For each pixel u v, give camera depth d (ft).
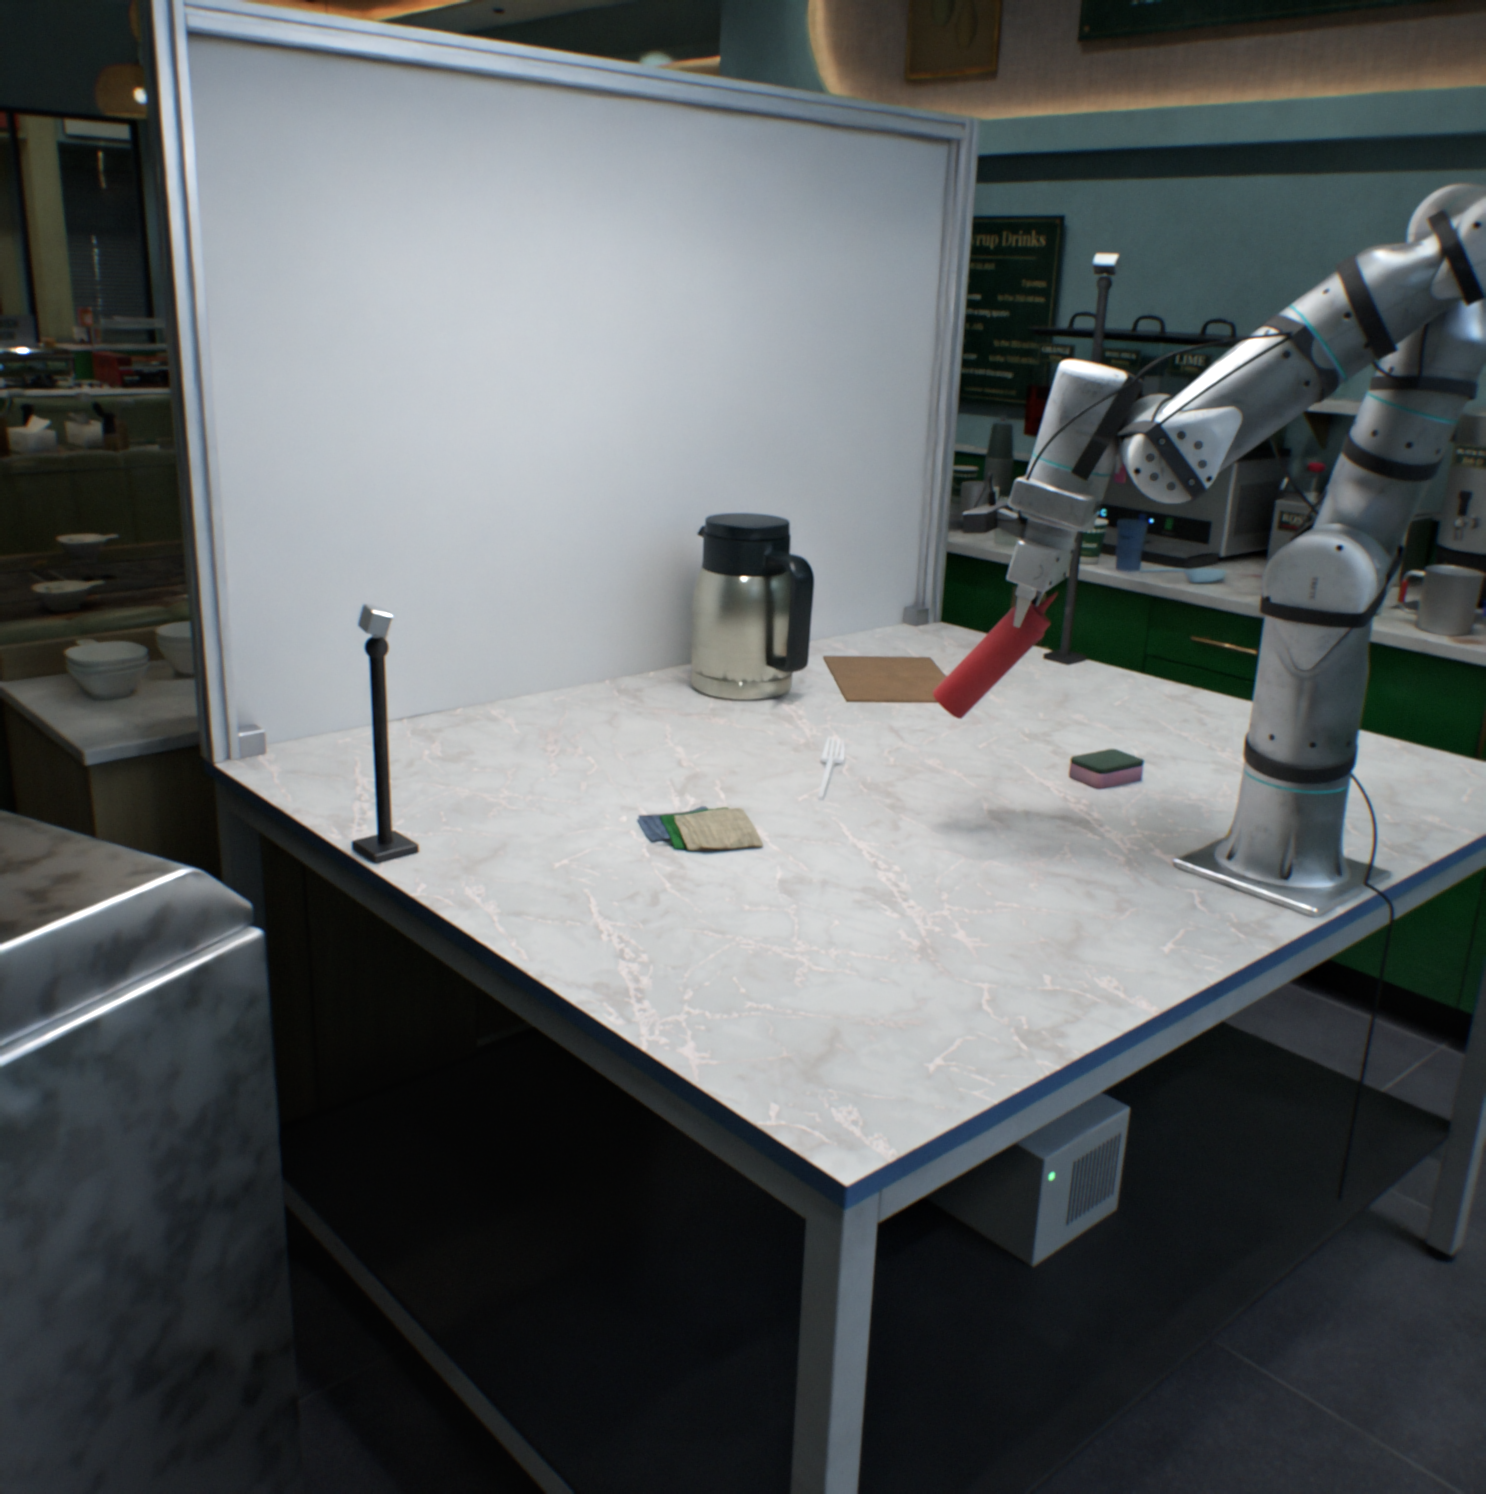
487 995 8.898
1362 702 5.488
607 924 5.135
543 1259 6.415
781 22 16.001
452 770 6.644
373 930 8.217
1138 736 7.555
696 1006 4.582
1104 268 8.314
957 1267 6.468
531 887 5.418
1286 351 5.012
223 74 6.015
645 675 8.343
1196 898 5.552
